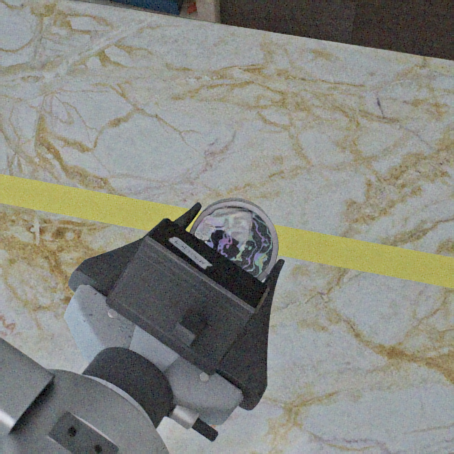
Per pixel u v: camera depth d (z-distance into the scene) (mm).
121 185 914
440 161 912
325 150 920
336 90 944
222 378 445
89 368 416
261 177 912
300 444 818
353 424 823
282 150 922
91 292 449
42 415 354
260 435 822
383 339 849
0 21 988
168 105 945
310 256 881
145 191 911
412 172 909
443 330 851
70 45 975
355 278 871
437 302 860
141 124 938
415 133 924
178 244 382
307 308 862
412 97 939
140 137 933
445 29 1959
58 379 373
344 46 963
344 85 946
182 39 973
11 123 943
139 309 386
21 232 900
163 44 971
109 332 435
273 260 531
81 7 991
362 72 951
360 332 852
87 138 934
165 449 376
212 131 932
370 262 876
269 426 824
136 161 923
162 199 907
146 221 899
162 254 373
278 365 844
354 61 956
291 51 963
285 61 959
